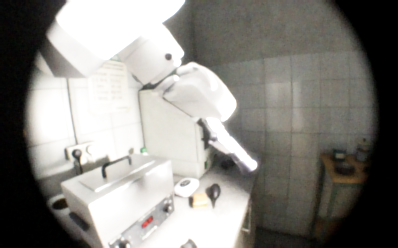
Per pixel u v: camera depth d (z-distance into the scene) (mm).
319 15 961
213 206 552
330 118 1040
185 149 771
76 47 99
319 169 1118
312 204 1170
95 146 626
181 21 1240
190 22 1363
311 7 975
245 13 1201
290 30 1074
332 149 1058
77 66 108
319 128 1085
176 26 1183
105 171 398
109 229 314
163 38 216
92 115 651
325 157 1027
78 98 596
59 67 103
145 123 876
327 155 1055
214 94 207
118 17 113
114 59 735
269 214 1358
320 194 1091
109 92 719
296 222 1249
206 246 396
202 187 698
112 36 120
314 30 999
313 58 1034
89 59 114
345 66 942
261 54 1201
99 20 102
